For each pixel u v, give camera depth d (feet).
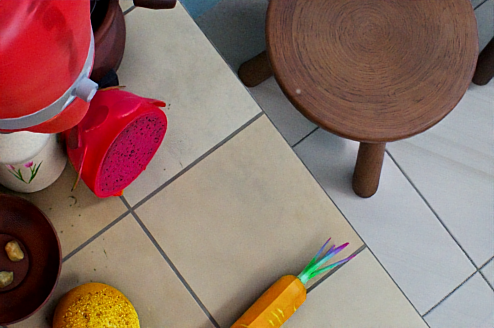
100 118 2.910
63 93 1.580
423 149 5.767
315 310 3.144
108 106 2.947
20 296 3.025
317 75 4.681
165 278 3.122
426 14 4.809
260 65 5.442
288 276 3.091
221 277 3.140
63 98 1.599
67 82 1.556
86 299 2.981
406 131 4.650
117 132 2.900
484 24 5.986
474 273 5.634
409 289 5.571
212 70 3.293
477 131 5.824
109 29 2.899
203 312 3.109
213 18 5.827
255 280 3.148
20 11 1.334
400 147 5.756
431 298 5.571
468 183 5.746
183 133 3.235
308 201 3.223
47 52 1.396
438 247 5.643
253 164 3.234
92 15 2.968
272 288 3.075
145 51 3.286
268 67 5.384
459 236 5.669
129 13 3.310
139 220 3.156
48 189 3.150
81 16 1.448
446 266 5.621
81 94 1.617
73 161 2.997
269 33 4.696
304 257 3.180
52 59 1.421
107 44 3.118
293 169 3.243
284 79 4.651
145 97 3.250
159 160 3.207
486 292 5.610
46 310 3.062
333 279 3.173
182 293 3.116
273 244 3.180
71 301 2.987
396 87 4.709
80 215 3.139
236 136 3.250
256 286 3.144
